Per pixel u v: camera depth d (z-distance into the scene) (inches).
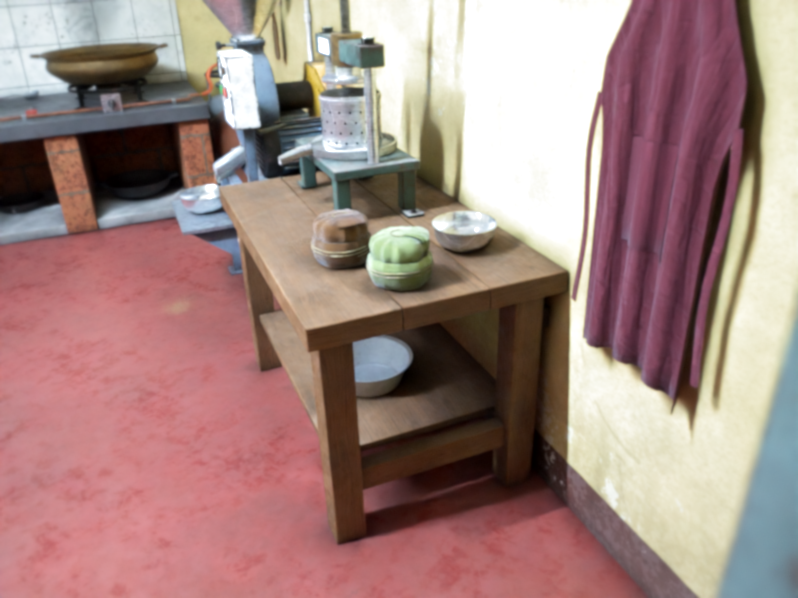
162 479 66.96
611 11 44.02
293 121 85.70
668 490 48.44
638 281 44.63
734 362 40.39
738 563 8.37
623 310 46.22
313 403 64.43
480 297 51.79
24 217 131.96
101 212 133.16
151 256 117.59
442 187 73.48
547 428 62.86
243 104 77.98
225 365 85.49
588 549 57.70
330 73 67.15
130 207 135.32
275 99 88.47
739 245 38.32
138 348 89.79
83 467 68.80
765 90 34.73
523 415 61.38
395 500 63.61
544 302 58.96
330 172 62.92
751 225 37.28
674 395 43.31
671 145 40.18
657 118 39.83
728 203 36.48
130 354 88.47
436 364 69.93
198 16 148.77
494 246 59.03
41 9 136.24
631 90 41.83
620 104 42.52
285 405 77.55
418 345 73.40
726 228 36.90
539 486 64.71
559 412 60.31
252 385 81.34
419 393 65.43
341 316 48.42
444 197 71.09
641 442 50.26
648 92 41.22
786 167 34.52
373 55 59.05
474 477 66.10
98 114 121.61
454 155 69.28
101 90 125.92
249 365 85.34
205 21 149.74
